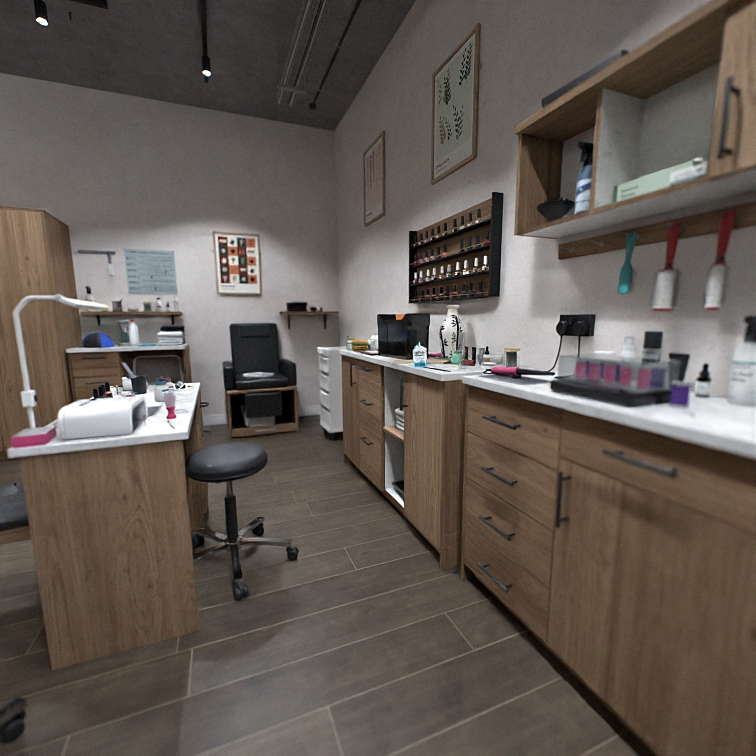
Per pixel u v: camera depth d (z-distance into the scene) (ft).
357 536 6.809
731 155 3.006
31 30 9.296
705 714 2.797
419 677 4.124
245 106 12.676
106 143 11.954
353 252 13.316
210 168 13.074
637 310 4.481
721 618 2.666
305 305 14.198
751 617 2.510
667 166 4.067
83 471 4.083
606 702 3.553
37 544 4.022
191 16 8.907
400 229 9.919
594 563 3.575
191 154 12.817
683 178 3.406
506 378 4.914
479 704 3.830
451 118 7.510
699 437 2.659
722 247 3.521
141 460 4.271
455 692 3.955
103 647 4.393
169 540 4.494
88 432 4.119
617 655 3.419
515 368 4.854
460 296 7.660
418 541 6.642
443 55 7.689
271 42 9.762
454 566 5.949
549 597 4.125
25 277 10.207
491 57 6.436
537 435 4.123
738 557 2.553
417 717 3.710
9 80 10.954
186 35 9.499
